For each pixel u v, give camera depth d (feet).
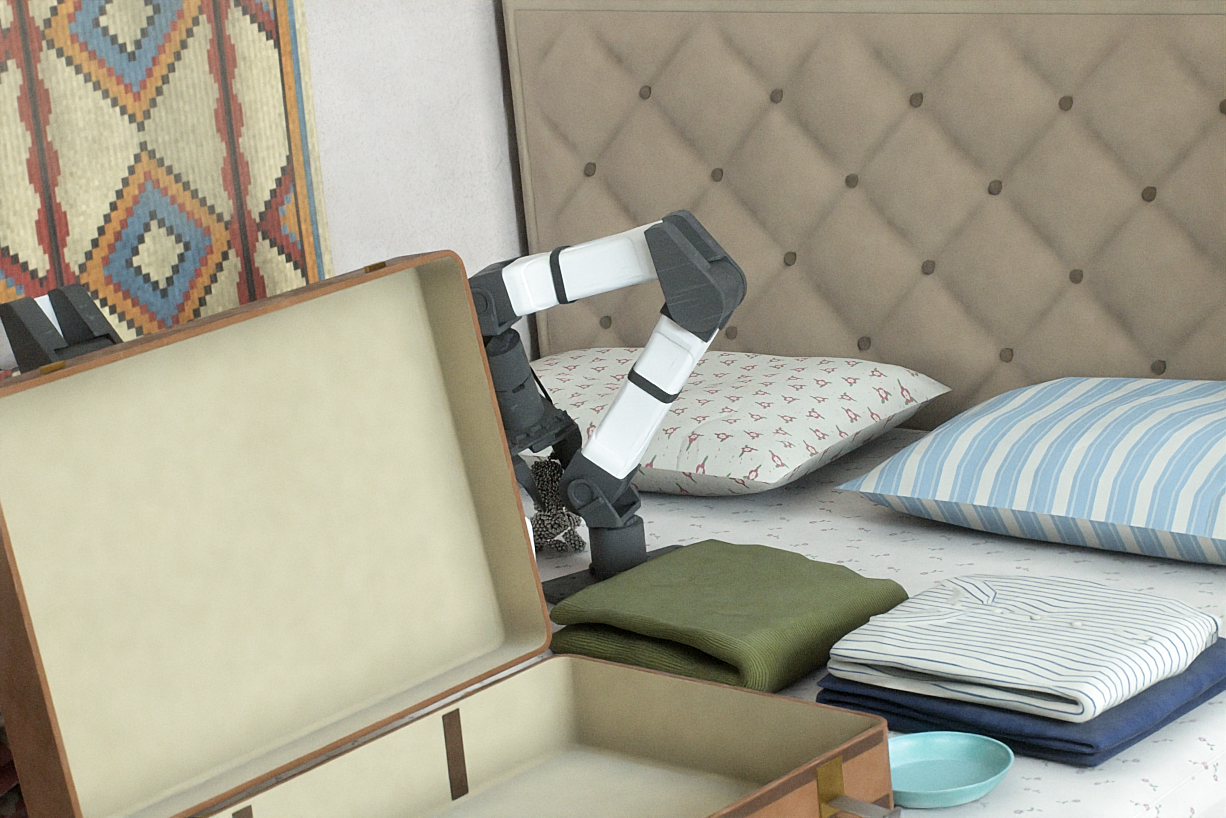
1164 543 11.486
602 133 14.436
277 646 9.735
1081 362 13.223
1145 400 12.069
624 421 11.776
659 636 10.875
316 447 9.898
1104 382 12.395
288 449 9.818
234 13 13.407
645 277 11.570
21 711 8.959
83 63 12.771
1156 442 11.662
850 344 13.937
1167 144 12.745
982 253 13.376
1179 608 10.332
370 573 10.020
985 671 9.993
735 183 14.071
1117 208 12.962
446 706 9.891
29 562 9.114
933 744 10.002
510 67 14.716
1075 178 13.016
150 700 9.382
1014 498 11.838
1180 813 9.711
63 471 9.218
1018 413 12.201
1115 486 11.593
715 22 13.937
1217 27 12.508
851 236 13.750
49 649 9.142
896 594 11.093
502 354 11.835
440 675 10.164
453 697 11.017
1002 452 11.983
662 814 9.706
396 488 10.122
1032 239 13.247
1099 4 12.811
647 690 10.038
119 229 12.987
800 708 9.634
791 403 13.062
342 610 9.928
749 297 14.188
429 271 10.193
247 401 9.716
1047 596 10.517
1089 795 9.646
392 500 10.107
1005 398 12.413
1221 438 11.612
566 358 14.006
